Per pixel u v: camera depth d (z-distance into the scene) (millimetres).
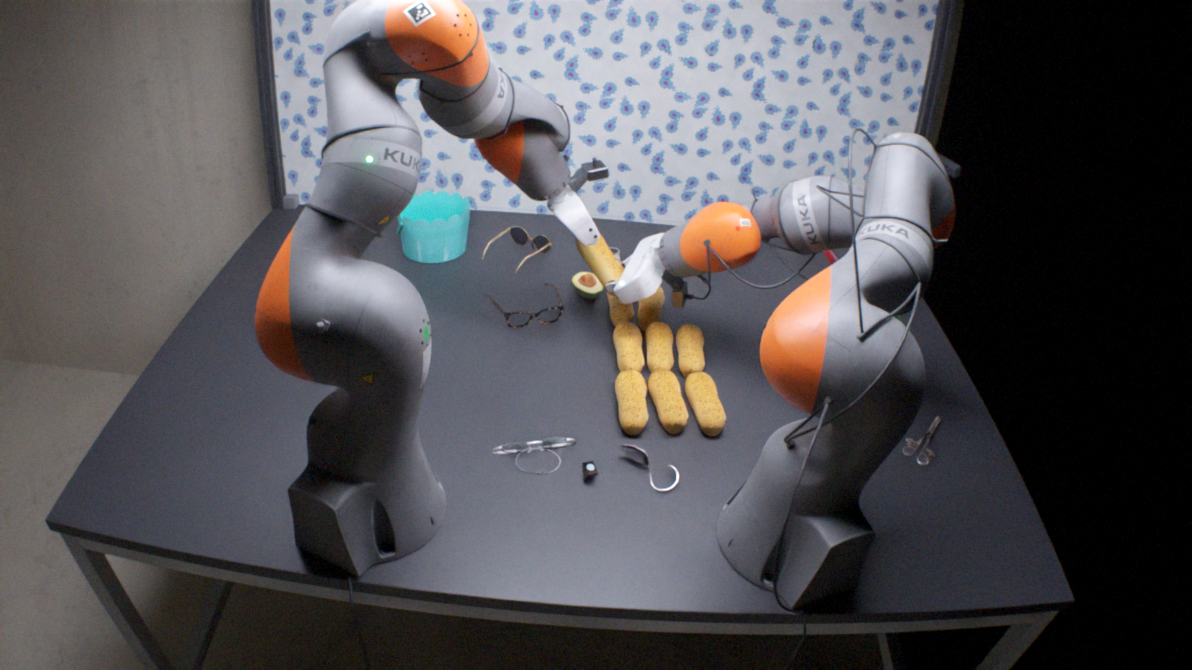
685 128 1887
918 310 1778
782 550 1058
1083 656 1045
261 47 1783
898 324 885
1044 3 1229
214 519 1145
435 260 1829
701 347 1513
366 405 962
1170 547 850
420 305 955
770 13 1657
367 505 1054
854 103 1775
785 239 1245
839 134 1838
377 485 1047
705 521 1193
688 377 1437
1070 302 1256
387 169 909
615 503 1222
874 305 978
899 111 1766
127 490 1177
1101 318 1137
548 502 1219
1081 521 1150
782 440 1047
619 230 2021
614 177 1997
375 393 944
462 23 906
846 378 870
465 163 2007
